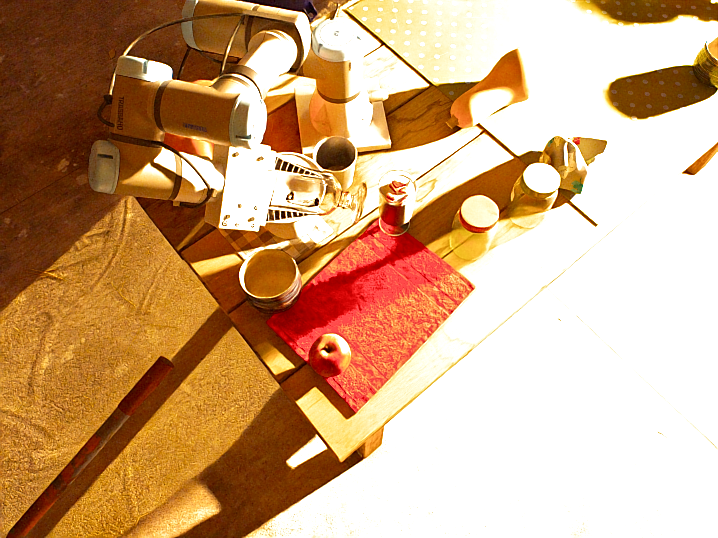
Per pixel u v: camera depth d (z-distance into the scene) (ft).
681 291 6.148
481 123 3.922
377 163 3.795
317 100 3.677
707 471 5.350
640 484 5.307
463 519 5.194
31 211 6.678
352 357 3.202
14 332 6.026
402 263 3.451
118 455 5.470
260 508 5.252
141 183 2.288
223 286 3.416
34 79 7.574
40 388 5.762
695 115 3.933
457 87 4.066
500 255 3.487
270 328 3.298
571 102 3.995
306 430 5.553
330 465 5.410
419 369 3.182
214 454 5.465
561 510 5.217
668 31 4.283
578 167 3.535
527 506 5.235
